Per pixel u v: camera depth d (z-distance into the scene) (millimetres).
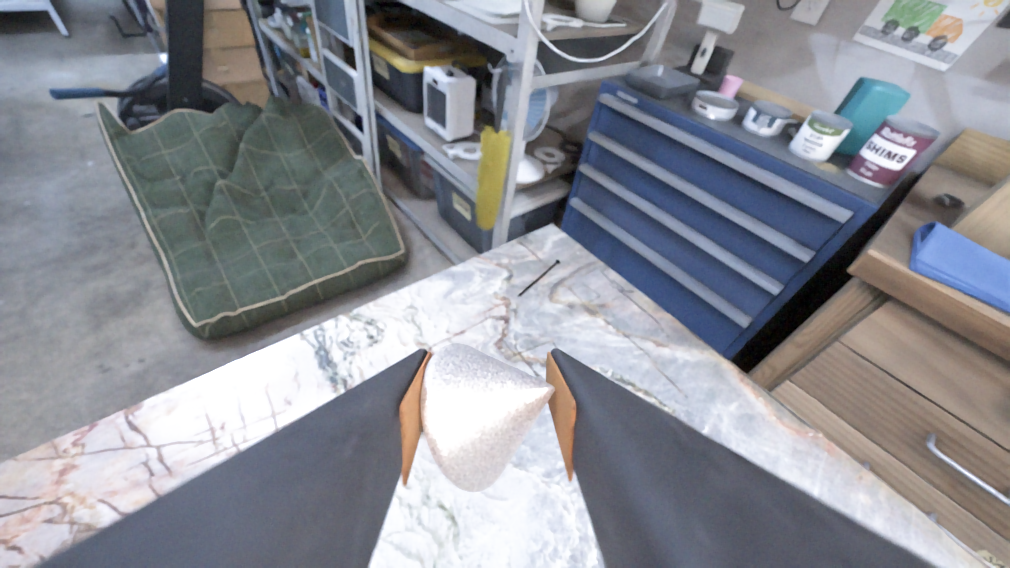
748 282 905
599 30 1139
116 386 1177
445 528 366
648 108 924
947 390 602
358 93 1604
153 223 1412
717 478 59
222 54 1948
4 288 1363
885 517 429
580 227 1258
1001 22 791
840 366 707
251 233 1501
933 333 588
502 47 979
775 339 1300
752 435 479
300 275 1420
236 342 1336
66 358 1217
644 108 932
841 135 741
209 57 1927
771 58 1104
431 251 1803
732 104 892
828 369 725
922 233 634
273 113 1671
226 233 1453
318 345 486
